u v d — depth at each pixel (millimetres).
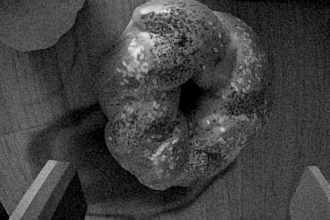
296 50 148
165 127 111
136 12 102
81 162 134
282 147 168
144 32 102
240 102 114
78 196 70
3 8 70
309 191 66
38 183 59
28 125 120
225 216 174
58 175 64
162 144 112
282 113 159
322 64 157
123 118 106
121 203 149
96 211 146
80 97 124
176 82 106
